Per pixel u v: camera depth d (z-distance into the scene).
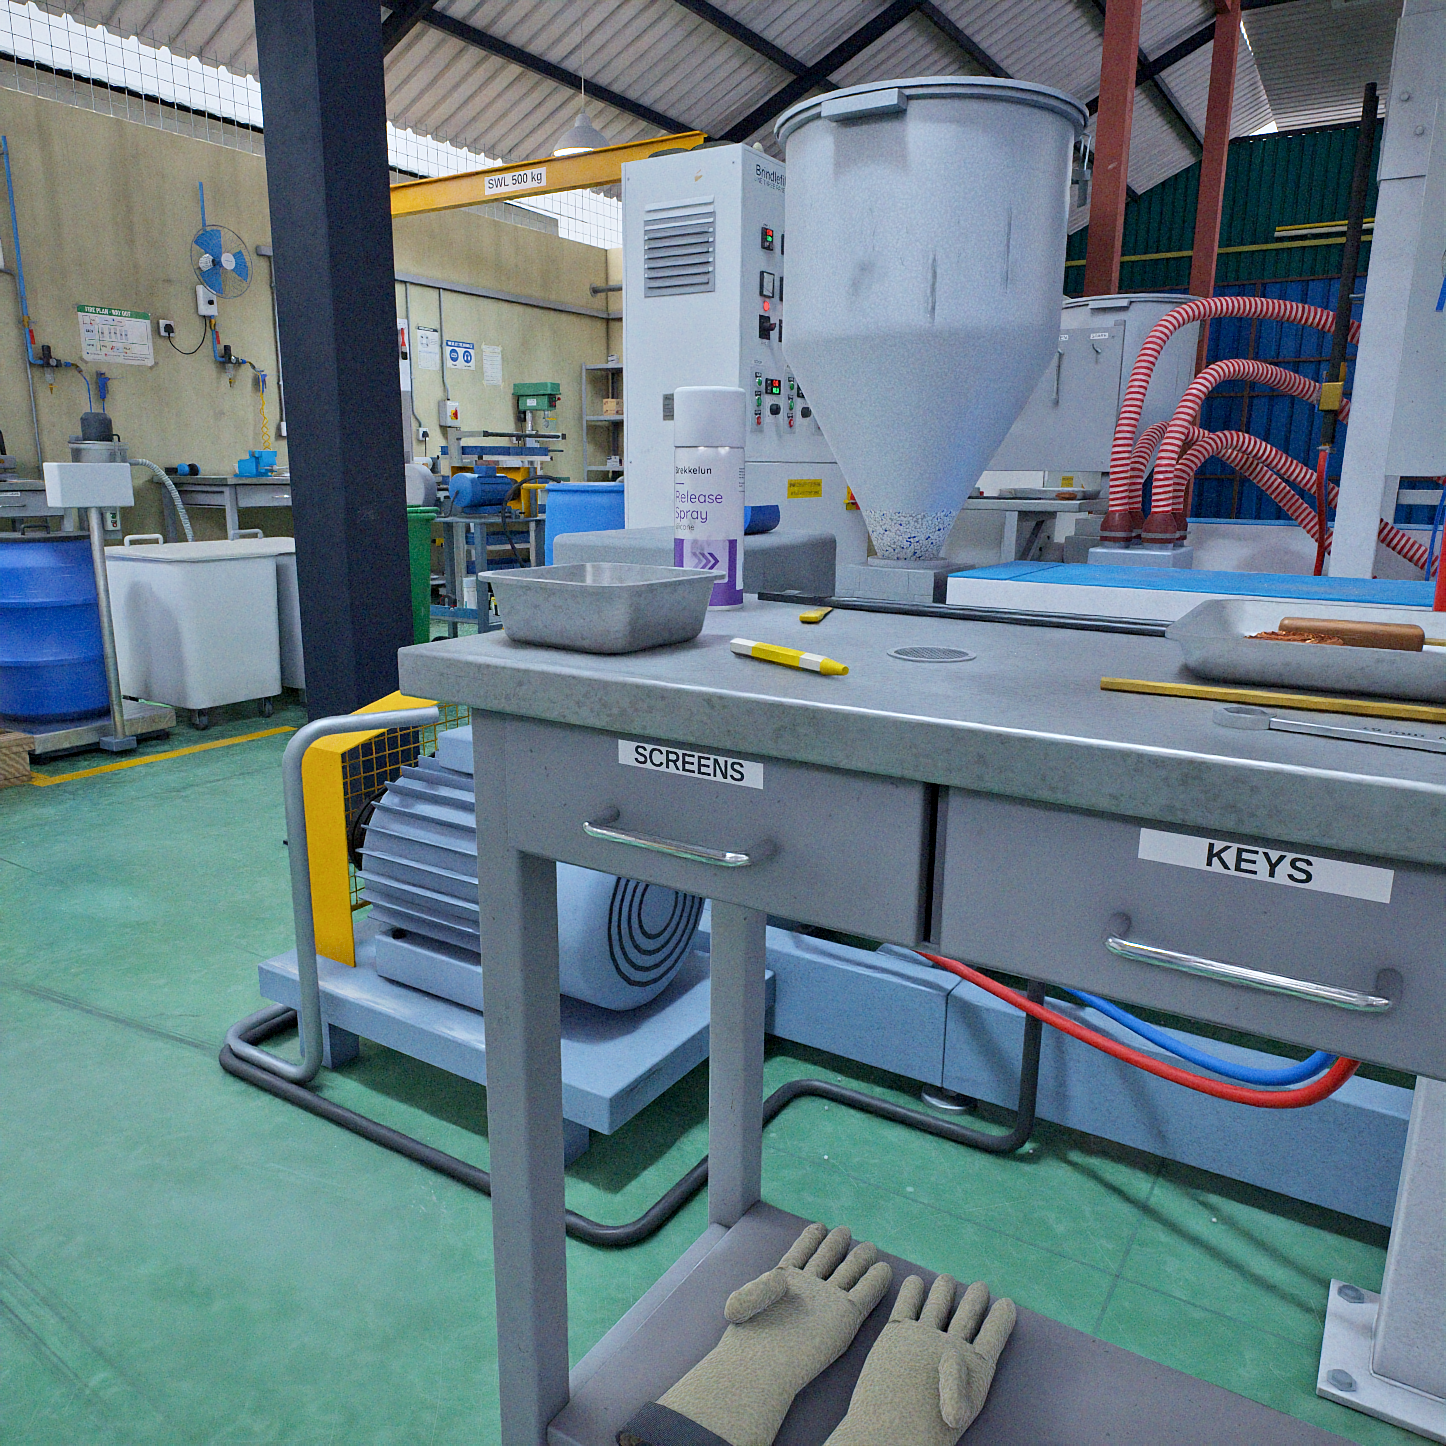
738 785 0.691
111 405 6.381
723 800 0.699
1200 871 0.552
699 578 0.803
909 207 1.638
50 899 2.572
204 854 2.875
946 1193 1.558
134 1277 1.384
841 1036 1.830
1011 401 1.793
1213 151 11.115
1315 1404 1.211
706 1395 0.949
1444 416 2.001
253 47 6.815
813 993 1.844
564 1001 1.764
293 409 2.705
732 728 0.654
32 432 6.043
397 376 2.756
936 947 0.658
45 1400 1.202
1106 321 3.578
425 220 8.117
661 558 1.990
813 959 1.833
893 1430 0.913
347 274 2.595
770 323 2.761
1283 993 0.506
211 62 6.808
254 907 2.536
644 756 0.726
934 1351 0.989
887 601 1.035
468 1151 1.643
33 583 3.723
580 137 6.935
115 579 4.209
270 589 4.286
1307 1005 0.537
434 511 5.095
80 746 3.804
